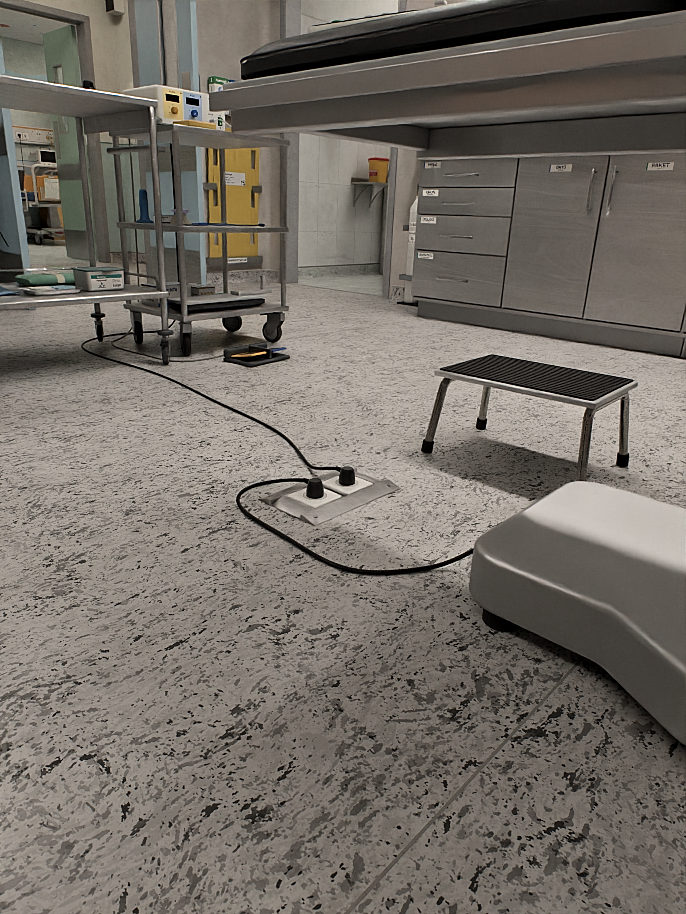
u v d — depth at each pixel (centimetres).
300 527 124.1
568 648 85.4
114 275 236.0
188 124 232.9
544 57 61.7
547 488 146.4
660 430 190.5
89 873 58.6
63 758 70.7
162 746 72.7
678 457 169.0
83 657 86.5
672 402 221.0
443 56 71.9
